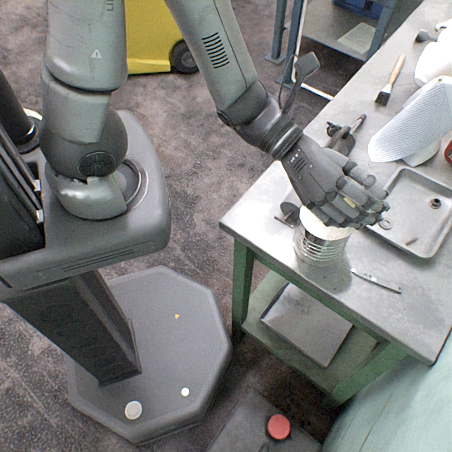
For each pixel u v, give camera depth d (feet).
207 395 4.011
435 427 1.815
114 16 1.379
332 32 7.518
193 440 4.528
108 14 1.361
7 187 1.766
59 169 1.794
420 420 2.036
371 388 3.744
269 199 2.972
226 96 1.826
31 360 4.995
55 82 1.532
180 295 4.546
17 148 2.277
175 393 4.003
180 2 1.449
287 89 7.657
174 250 5.804
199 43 1.599
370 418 3.062
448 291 2.585
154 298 4.529
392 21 7.685
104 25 1.381
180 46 7.393
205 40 1.582
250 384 4.836
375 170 3.116
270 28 8.689
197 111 7.347
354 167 1.822
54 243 1.977
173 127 7.131
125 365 3.846
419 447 1.853
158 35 7.278
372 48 6.700
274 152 1.934
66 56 1.447
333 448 3.735
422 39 3.918
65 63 1.464
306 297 4.769
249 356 5.008
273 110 1.930
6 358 5.011
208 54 1.638
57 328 2.745
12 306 2.342
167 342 4.267
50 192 2.142
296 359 4.396
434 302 2.545
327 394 4.316
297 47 7.060
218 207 6.210
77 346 3.110
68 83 1.512
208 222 6.062
